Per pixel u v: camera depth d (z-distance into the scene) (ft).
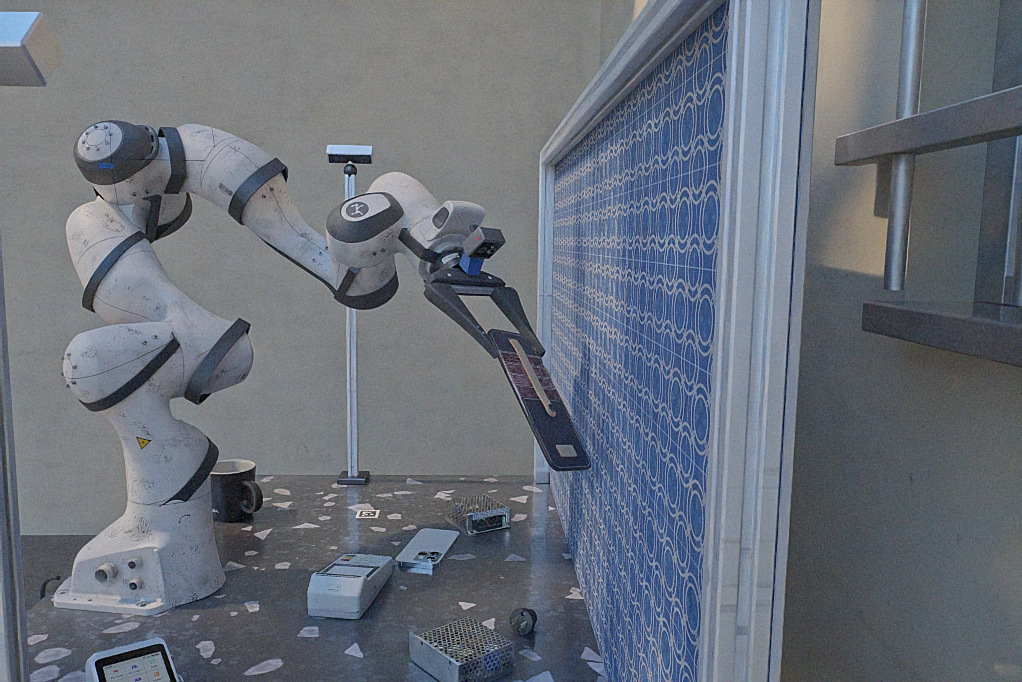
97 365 3.310
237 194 3.881
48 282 7.049
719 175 1.698
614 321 2.974
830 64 2.481
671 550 2.080
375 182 3.937
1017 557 1.617
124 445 3.572
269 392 7.265
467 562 4.138
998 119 1.503
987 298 1.995
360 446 7.368
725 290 1.358
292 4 6.851
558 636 3.378
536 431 3.103
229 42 6.866
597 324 3.392
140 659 2.809
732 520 1.346
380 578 3.774
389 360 7.280
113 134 3.797
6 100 6.841
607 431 3.109
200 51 6.864
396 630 3.409
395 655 3.204
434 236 3.637
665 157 2.189
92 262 3.728
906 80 1.860
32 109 6.860
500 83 7.016
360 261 3.733
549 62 7.013
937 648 1.889
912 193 2.013
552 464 3.048
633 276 2.621
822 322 2.522
